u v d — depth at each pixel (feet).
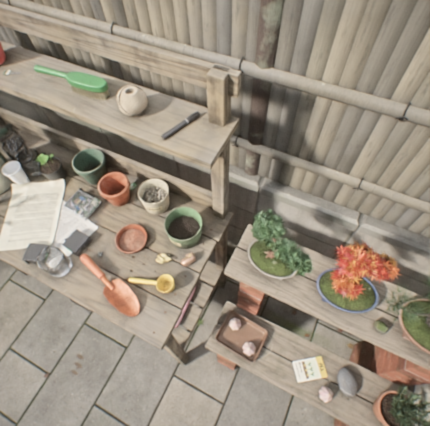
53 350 5.907
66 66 3.136
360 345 5.400
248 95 3.293
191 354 5.796
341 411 4.111
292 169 3.897
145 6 3.041
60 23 2.701
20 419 5.390
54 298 6.400
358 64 2.547
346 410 4.115
